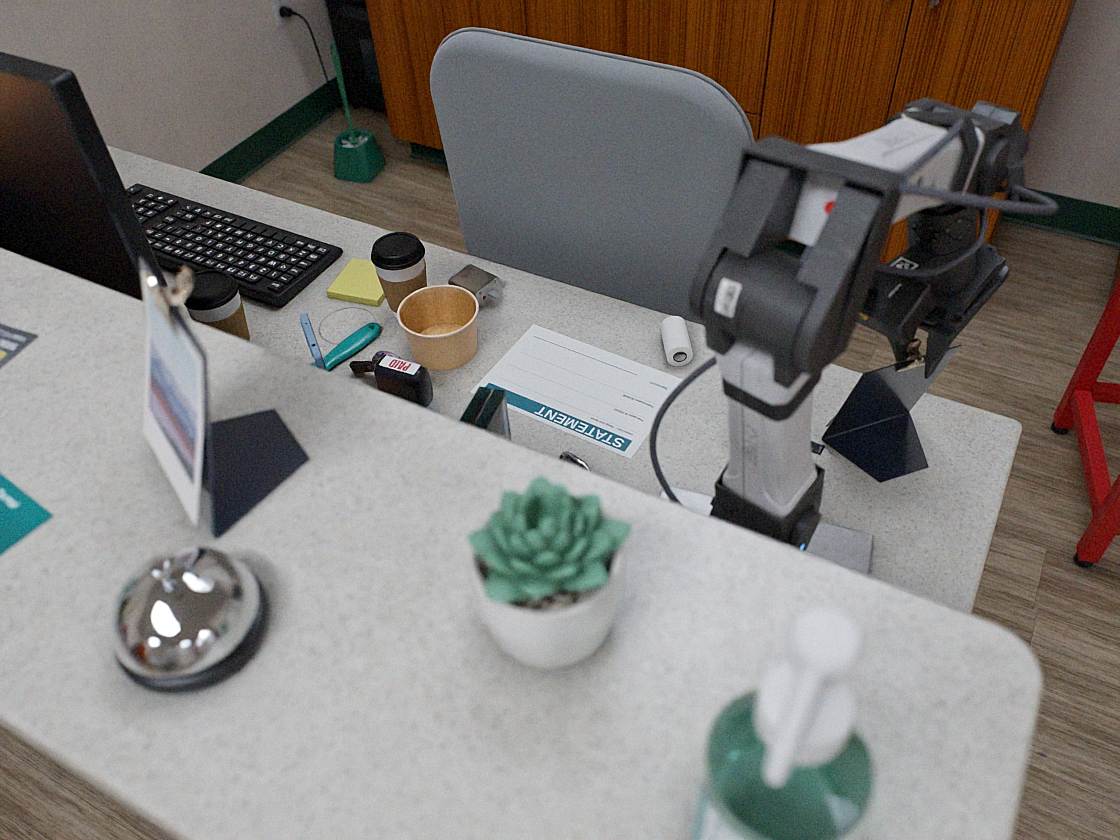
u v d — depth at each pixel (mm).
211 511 570
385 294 1177
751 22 2036
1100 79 2220
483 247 1401
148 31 2408
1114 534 1690
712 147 1068
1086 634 1678
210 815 467
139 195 1417
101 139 838
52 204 914
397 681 514
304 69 2944
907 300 776
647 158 1121
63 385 691
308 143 2986
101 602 557
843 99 2052
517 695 505
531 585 461
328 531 587
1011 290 2344
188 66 2552
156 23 2422
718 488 783
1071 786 1493
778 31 2021
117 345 719
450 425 646
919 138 643
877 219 535
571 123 1138
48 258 995
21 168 897
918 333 2248
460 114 1218
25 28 2125
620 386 1107
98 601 558
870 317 789
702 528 577
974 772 466
